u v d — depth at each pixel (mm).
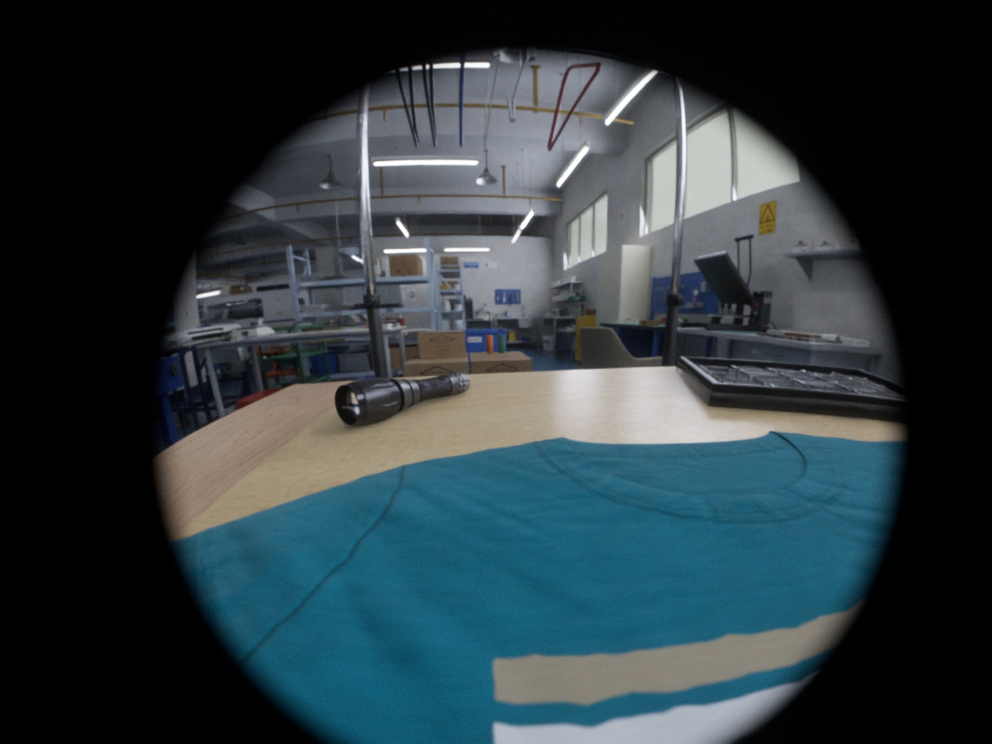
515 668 81
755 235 2721
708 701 69
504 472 188
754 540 126
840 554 112
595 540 131
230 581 103
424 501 159
